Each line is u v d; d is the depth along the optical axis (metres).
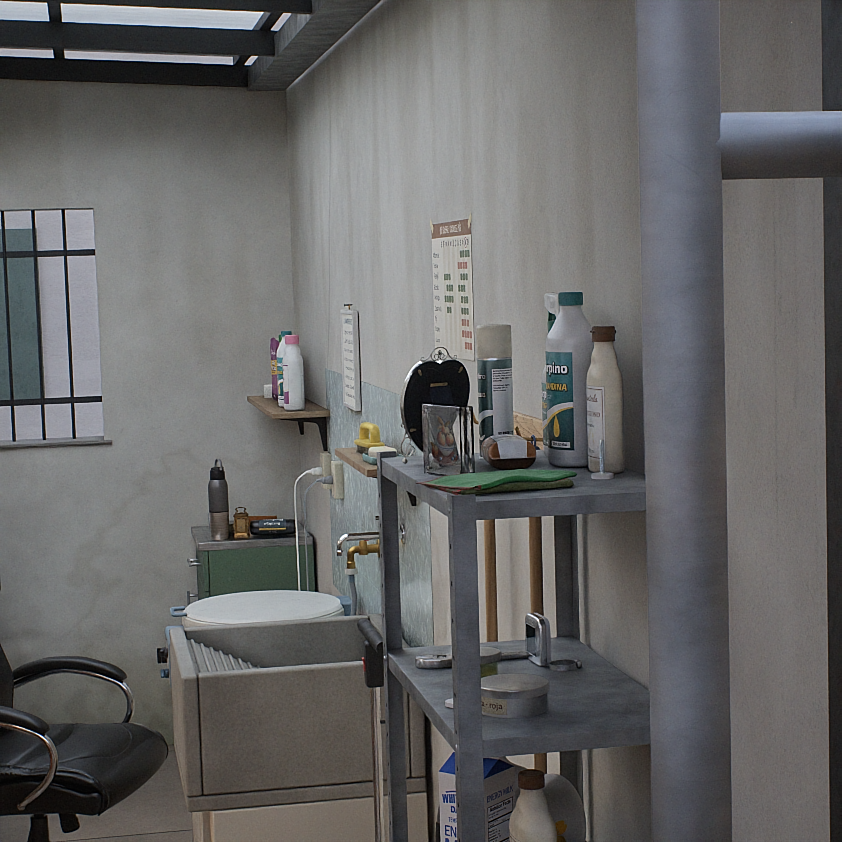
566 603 2.963
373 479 5.096
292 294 6.831
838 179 1.612
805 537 2.027
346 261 5.423
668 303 0.518
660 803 0.537
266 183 6.777
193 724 4.266
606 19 2.683
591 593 2.914
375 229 4.865
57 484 6.719
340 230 5.517
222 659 4.734
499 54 3.363
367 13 4.827
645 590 2.626
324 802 4.346
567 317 2.653
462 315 3.796
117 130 6.654
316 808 4.342
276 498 6.884
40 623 6.749
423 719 4.377
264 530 6.500
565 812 2.760
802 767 2.067
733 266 2.210
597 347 2.564
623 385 2.686
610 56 2.672
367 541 5.263
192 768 4.275
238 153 6.747
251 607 5.293
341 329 5.460
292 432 6.875
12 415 6.777
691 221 0.514
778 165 0.524
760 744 2.196
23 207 6.611
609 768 2.858
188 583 6.845
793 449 2.049
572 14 2.863
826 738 1.995
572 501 2.330
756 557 2.180
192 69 6.629
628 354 2.654
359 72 5.008
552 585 3.160
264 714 4.298
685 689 0.528
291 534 6.520
